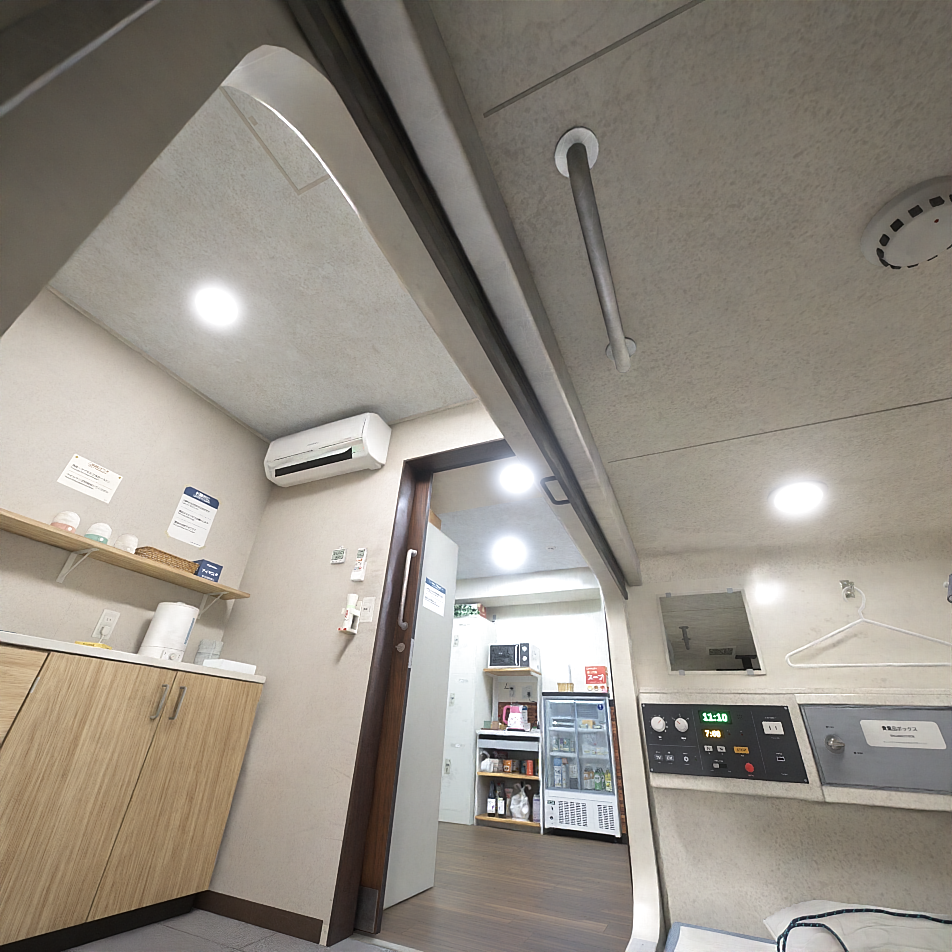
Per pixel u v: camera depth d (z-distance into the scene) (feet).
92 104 0.560
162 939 4.878
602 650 14.729
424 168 1.363
